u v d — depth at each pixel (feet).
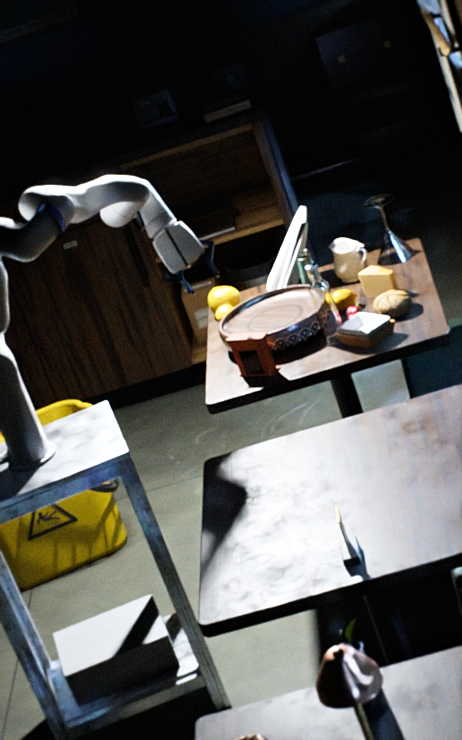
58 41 24.602
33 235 12.034
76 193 12.555
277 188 18.555
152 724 13.542
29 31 24.503
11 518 12.325
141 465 18.201
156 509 17.110
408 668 8.855
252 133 19.979
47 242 12.151
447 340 12.709
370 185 24.473
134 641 13.237
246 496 11.305
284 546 10.510
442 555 9.791
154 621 13.425
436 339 12.701
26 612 13.714
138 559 16.245
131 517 17.127
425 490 10.573
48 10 24.372
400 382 17.982
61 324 19.147
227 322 13.853
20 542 16.182
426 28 23.240
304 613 14.361
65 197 12.209
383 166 25.108
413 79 23.676
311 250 20.250
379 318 12.993
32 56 24.694
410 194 23.525
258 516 10.988
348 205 23.959
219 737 8.836
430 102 25.011
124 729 13.604
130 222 18.637
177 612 12.909
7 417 12.483
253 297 14.053
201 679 13.174
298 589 9.977
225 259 20.651
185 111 19.040
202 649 13.074
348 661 7.800
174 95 19.004
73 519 16.252
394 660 11.316
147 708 13.152
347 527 10.469
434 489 10.546
